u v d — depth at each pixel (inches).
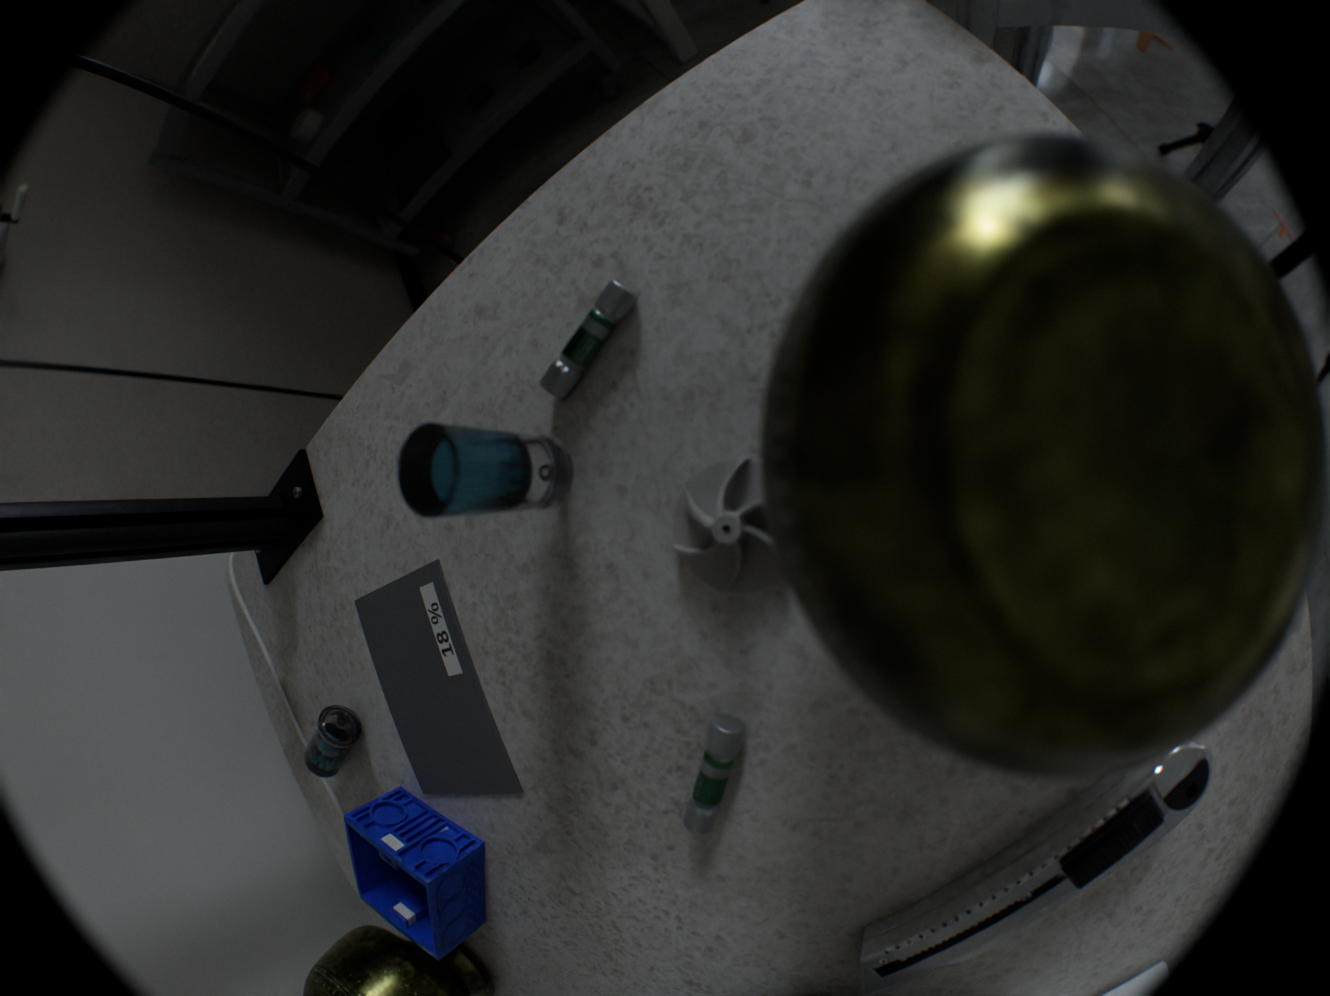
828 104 6.45
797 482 2.73
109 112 19.35
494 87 37.95
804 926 6.73
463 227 49.41
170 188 25.75
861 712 6.53
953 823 5.82
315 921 13.56
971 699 1.97
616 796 8.28
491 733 9.40
